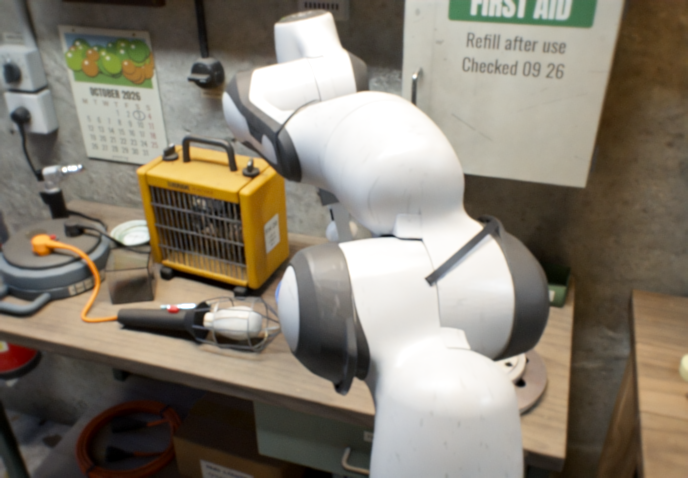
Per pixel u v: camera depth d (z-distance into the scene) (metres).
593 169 1.040
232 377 1.071
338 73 0.810
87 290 1.282
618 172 1.164
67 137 1.518
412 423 0.449
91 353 1.141
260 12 1.221
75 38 1.370
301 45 0.851
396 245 0.524
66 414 2.096
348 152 0.563
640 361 1.084
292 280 0.512
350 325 0.483
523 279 0.523
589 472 1.535
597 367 1.382
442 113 1.065
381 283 0.497
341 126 0.596
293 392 1.039
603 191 1.189
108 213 1.540
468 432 0.438
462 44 1.001
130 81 1.381
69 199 1.615
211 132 1.388
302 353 0.507
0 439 1.446
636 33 1.044
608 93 1.103
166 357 1.114
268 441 1.123
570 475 1.558
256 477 1.437
